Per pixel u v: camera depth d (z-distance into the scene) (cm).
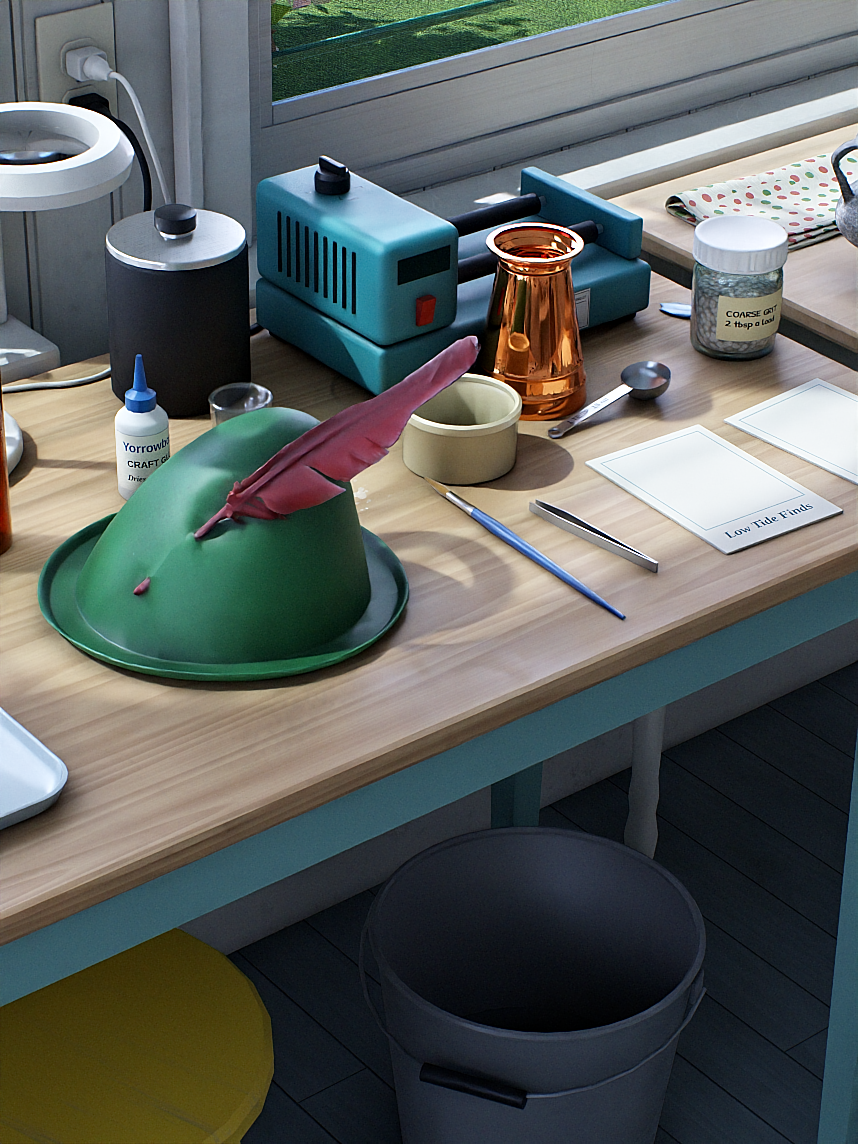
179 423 197.9
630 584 178.6
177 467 170.5
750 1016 253.0
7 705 164.6
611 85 246.7
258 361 207.2
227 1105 175.4
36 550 181.2
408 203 200.8
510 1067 214.8
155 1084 177.1
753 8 254.5
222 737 161.9
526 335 196.7
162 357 195.8
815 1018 253.0
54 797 154.3
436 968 238.2
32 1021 182.4
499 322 197.4
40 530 183.6
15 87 204.2
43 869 150.1
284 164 225.7
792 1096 243.4
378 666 169.2
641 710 184.4
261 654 168.5
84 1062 178.8
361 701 165.7
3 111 167.6
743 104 255.5
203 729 162.7
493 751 175.9
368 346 199.0
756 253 203.3
